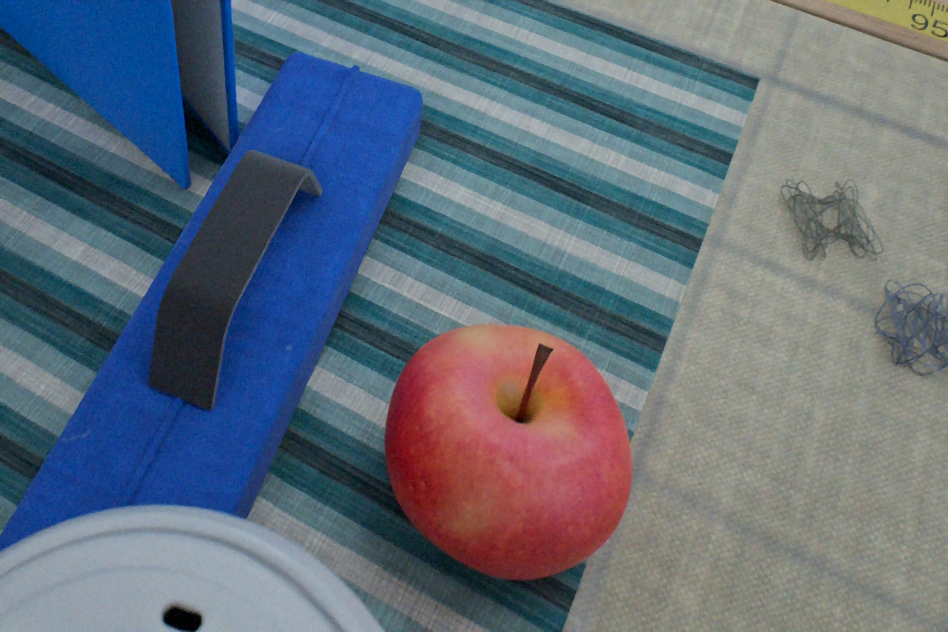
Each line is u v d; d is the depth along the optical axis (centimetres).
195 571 17.3
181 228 42.0
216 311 32.6
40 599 16.8
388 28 50.1
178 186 43.4
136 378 34.4
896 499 35.3
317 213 39.1
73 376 37.5
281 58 48.6
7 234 41.6
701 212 43.2
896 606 33.0
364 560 33.5
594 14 51.3
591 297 40.3
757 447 36.5
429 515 30.6
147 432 33.1
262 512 34.4
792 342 39.3
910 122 47.0
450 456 29.8
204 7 39.8
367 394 37.4
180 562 17.4
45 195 42.9
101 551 17.5
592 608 32.8
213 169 44.1
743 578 33.5
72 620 16.6
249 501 33.4
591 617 32.6
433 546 33.8
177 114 39.9
